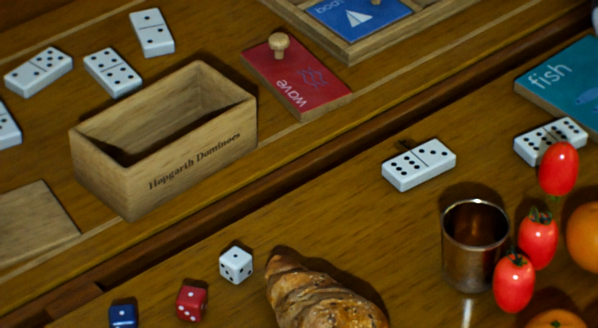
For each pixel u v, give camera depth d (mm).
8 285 1054
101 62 1222
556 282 1058
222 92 1154
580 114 1176
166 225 1103
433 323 1029
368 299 1045
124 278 1076
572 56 1230
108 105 1201
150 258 1087
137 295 1048
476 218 1054
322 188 1129
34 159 1153
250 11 1294
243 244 1085
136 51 1253
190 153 1107
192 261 1072
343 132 1183
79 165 1115
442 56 1247
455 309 1039
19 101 1204
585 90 1197
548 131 1159
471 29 1275
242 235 1092
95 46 1258
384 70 1234
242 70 1234
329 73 1213
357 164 1149
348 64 1232
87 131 1112
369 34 1245
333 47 1239
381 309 1039
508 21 1283
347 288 1053
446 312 1037
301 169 1148
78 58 1246
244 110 1127
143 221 1102
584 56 1230
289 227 1098
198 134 1103
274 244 1085
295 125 1182
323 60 1243
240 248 1058
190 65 1160
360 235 1092
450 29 1275
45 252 1078
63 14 1291
